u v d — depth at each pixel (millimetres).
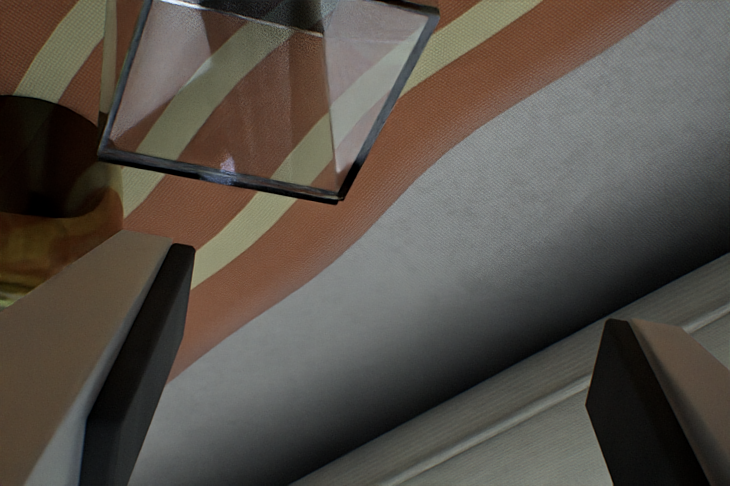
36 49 447
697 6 457
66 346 75
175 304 93
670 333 102
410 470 565
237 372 606
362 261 551
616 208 537
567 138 503
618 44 468
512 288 573
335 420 644
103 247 97
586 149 509
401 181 511
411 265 555
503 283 569
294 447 660
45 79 458
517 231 543
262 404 628
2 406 65
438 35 456
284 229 528
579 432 520
